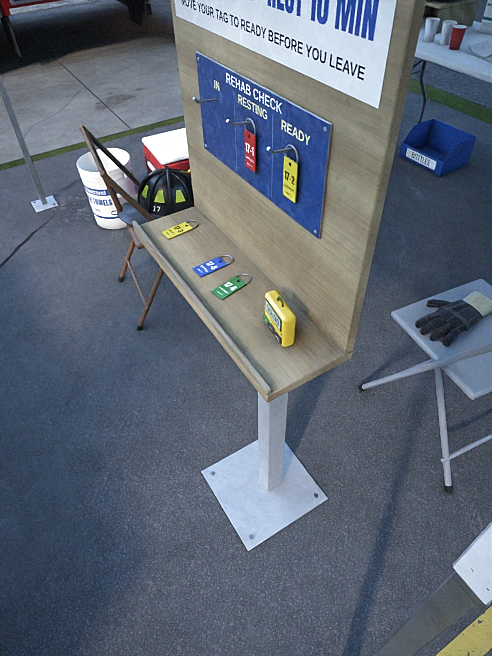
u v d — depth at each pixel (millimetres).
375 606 1365
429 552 1465
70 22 6155
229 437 1771
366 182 559
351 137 551
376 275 2401
